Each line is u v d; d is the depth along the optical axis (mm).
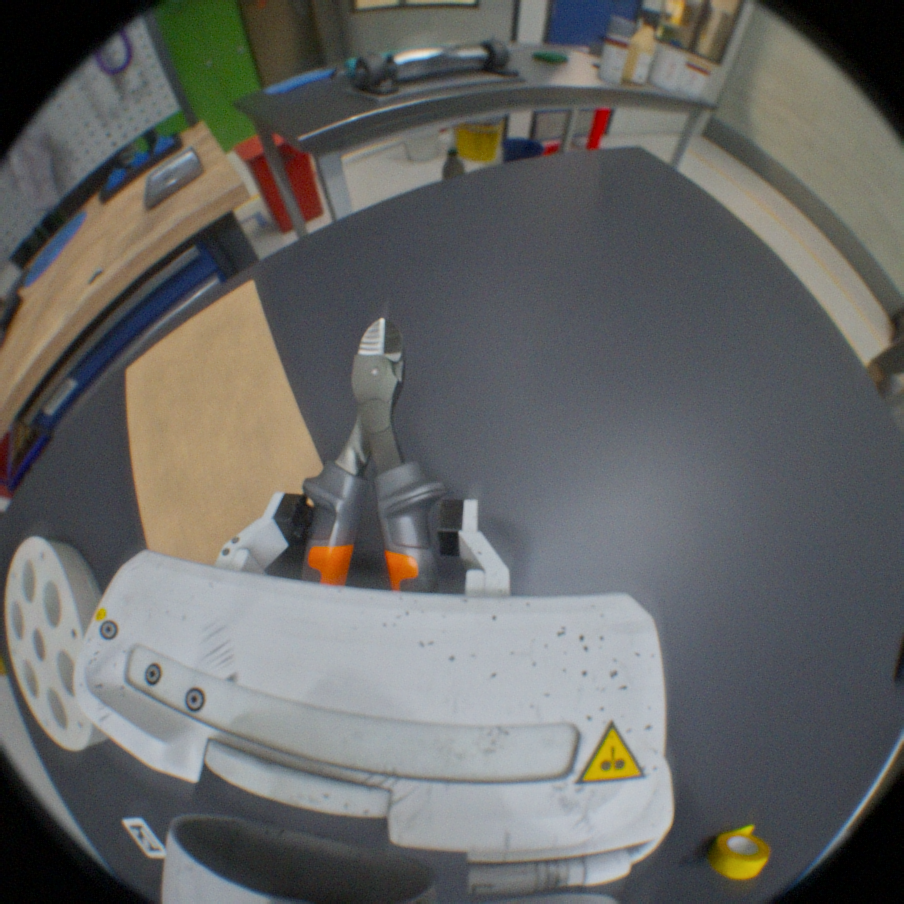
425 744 68
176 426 289
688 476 282
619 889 145
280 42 1407
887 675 184
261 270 357
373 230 374
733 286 366
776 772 175
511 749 67
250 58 1292
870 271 1604
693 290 355
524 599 98
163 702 65
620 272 357
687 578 254
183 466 277
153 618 83
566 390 305
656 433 294
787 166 1769
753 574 252
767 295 368
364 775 59
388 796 55
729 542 262
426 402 300
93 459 281
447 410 298
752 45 929
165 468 276
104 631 72
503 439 291
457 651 85
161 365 313
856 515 265
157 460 278
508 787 58
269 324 329
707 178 1893
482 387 305
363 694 76
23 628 178
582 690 75
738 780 181
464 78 425
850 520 264
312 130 359
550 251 363
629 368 315
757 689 215
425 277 346
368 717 73
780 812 149
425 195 398
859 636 215
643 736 63
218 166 378
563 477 281
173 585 94
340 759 63
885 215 1074
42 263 363
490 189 405
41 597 183
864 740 155
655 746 60
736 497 275
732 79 1470
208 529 260
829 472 283
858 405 317
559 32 993
